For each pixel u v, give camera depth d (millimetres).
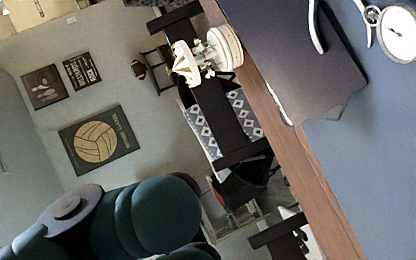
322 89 427
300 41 428
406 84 358
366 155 475
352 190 550
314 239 1866
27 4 7878
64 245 68
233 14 460
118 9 4923
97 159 4562
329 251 750
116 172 4602
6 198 2796
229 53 705
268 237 908
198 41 745
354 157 505
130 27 4906
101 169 4585
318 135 576
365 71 406
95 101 4702
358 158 496
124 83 4783
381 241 535
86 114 4664
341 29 413
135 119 4730
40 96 4589
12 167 3206
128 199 68
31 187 3450
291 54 436
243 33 459
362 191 524
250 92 782
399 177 431
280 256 911
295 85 441
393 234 496
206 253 76
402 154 408
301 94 440
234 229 4318
